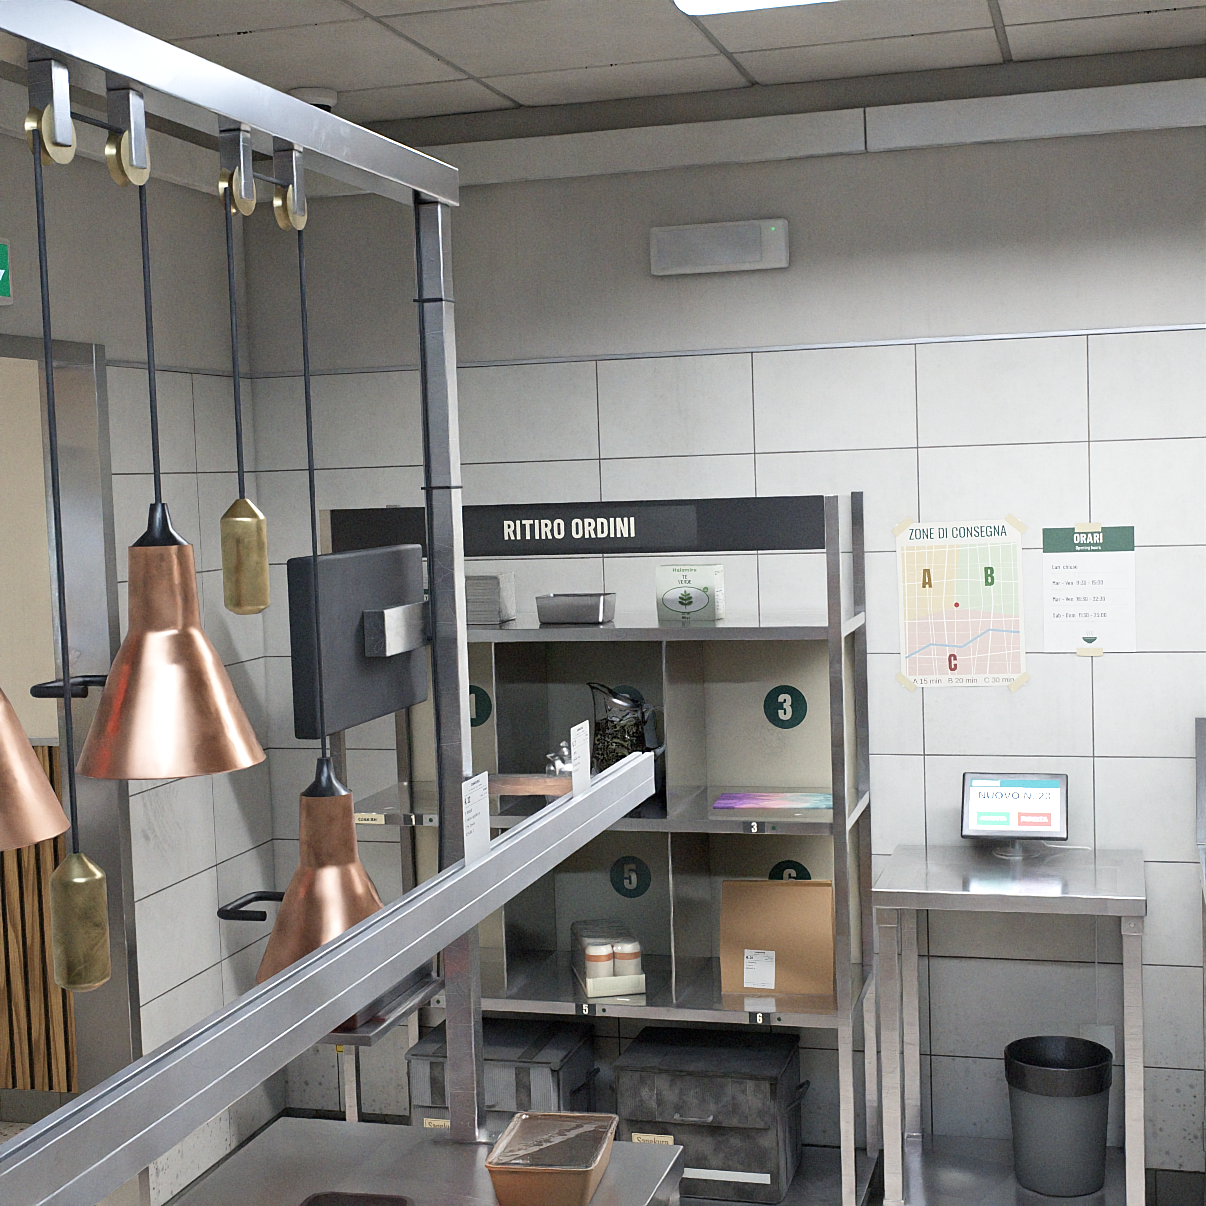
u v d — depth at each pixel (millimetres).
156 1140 1142
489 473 4613
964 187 4237
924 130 4205
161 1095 1148
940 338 4274
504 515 4134
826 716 4404
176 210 4409
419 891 1625
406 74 4099
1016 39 3960
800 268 4358
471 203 4573
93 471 4052
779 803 4208
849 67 4181
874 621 4372
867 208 4303
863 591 4331
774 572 4430
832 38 3890
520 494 4594
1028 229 4205
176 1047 1200
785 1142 4206
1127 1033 3822
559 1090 4284
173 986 4339
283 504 4778
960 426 4279
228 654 4630
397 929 1528
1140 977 3806
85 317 4011
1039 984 4331
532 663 4476
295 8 3496
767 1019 4057
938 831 4369
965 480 4286
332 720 2183
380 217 4643
